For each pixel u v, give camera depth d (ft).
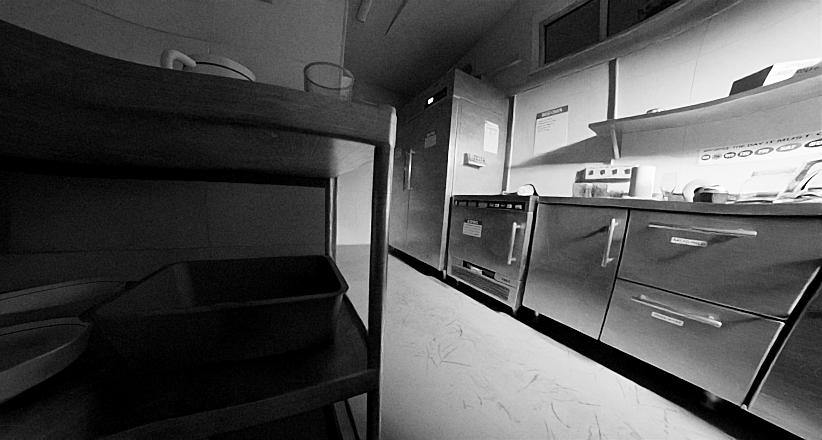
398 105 11.454
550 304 3.913
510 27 6.586
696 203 2.102
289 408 0.785
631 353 2.709
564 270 3.687
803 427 1.657
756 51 2.666
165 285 1.168
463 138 6.220
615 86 4.194
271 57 1.845
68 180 1.309
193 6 1.464
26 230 1.261
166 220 1.684
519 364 3.218
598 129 4.267
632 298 2.642
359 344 1.231
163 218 1.670
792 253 1.623
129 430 0.531
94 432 0.564
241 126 0.594
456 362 3.257
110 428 0.576
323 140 0.749
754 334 1.762
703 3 3.000
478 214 5.361
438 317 4.634
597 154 4.784
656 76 3.545
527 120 6.427
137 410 0.639
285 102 0.617
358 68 9.407
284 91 0.609
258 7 1.689
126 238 1.546
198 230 1.825
